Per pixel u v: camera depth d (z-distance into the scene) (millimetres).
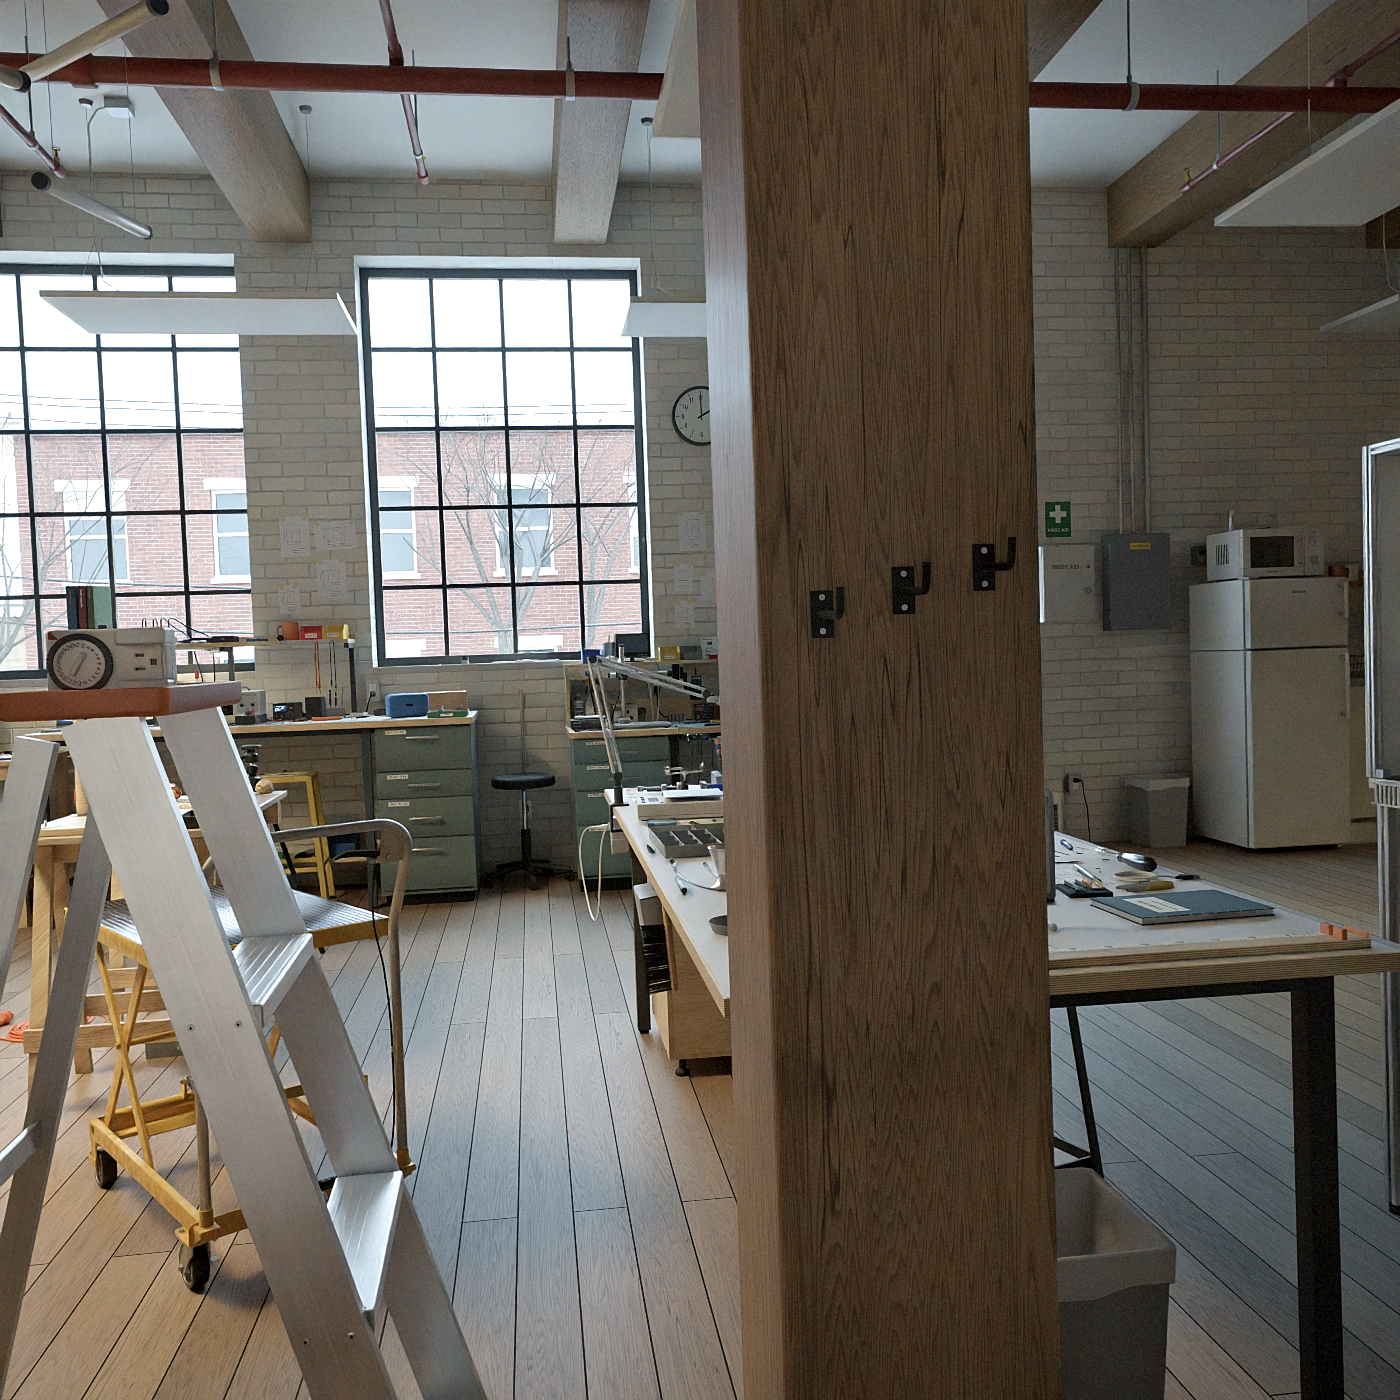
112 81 4270
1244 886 5815
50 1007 1381
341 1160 1461
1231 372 7230
